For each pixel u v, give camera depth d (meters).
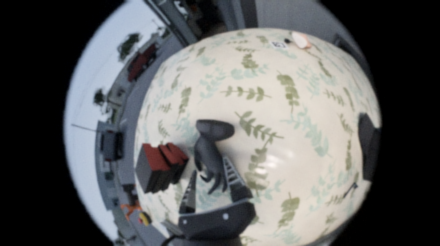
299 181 0.106
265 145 0.149
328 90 0.105
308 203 0.078
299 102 0.138
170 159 0.139
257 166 0.145
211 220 0.052
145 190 0.093
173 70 0.342
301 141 0.124
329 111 0.102
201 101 0.219
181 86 0.270
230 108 0.188
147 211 0.220
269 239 0.073
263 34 0.222
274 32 0.208
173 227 0.145
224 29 1.962
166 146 0.173
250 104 0.175
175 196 0.184
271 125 0.152
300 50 0.151
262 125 0.158
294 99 0.144
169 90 0.295
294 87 0.147
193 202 0.099
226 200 0.144
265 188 0.128
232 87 0.199
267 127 0.154
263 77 0.179
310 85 0.131
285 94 0.153
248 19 0.363
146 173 0.096
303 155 0.116
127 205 0.298
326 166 0.085
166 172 0.122
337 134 0.083
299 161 0.117
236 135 0.171
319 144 0.105
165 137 0.239
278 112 0.152
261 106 0.167
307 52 0.139
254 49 0.210
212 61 0.252
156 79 0.411
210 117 0.199
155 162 0.109
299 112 0.136
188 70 0.286
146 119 0.324
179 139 0.217
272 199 0.116
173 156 0.155
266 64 0.184
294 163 0.120
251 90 0.181
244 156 0.157
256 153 0.151
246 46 0.225
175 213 0.170
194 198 0.108
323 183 0.076
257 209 0.119
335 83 0.091
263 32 0.226
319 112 0.115
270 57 0.184
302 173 0.108
